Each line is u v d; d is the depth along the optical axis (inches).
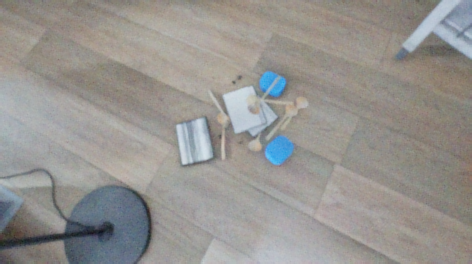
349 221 31.56
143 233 32.12
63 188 35.58
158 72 40.37
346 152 34.25
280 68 38.97
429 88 36.20
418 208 31.44
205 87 38.91
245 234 31.97
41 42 44.00
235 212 32.89
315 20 41.27
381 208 31.75
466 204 31.19
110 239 31.94
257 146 35.29
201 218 32.96
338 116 35.91
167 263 31.60
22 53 43.57
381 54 38.47
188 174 34.89
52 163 36.87
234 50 40.61
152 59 41.22
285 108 36.32
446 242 30.08
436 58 37.58
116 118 38.38
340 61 38.59
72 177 35.99
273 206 32.78
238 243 31.71
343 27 40.46
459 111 34.85
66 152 37.25
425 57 37.76
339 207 32.15
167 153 36.06
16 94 41.04
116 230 32.24
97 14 45.05
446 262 29.44
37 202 35.22
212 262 31.25
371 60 38.28
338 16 41.18
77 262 31.60
